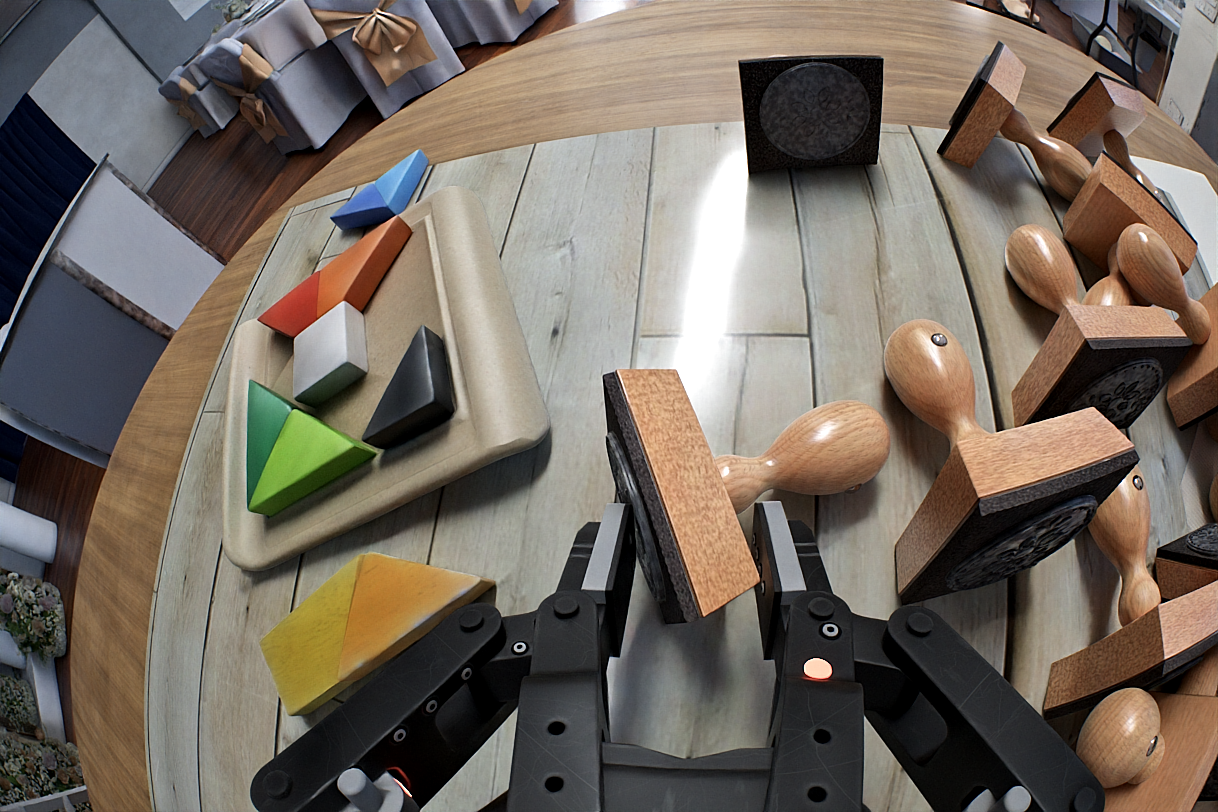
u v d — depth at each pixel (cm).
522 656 8.4
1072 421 8.5
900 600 13.5
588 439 18.8
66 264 45.4
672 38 30.1
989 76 13.9
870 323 17.4
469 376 18.9
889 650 7.0
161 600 22.5
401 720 6.5
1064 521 8.3
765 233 20.3
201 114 284.5
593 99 28.7
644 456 12.1
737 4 30.8
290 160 206.1
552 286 22.2
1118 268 12.2
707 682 14.3
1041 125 18.7
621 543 10.9
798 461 13.7
